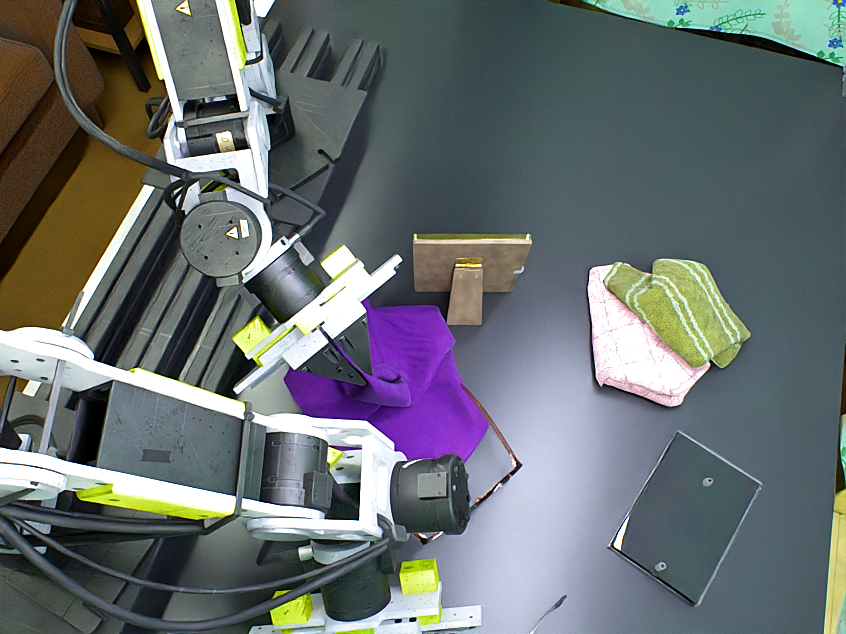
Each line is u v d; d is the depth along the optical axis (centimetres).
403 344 83.3
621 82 101.9
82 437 40.7
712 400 81.4
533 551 74.3
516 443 79.3
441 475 52.5
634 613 71.7
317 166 88.7
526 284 87.9
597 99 100.6
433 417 80.1
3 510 39.3
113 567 68.3
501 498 76.7
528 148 96.9
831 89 101.4
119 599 68.0
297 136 90.7
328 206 92.9
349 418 79.2
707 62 103.6
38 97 169.9
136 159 56.4
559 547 74.5
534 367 83.2
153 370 78.8
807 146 97.0
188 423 42.8
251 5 73.2
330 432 52.3
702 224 91.6
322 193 88.7
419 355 82.2
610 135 97.8
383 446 53.9
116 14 191.2
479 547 74.5
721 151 96.6
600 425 80.1
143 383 40.8
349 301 66.6
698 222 91.7
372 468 51.1
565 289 87.6
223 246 55.9
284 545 74.6
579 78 102.3
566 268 88.8
